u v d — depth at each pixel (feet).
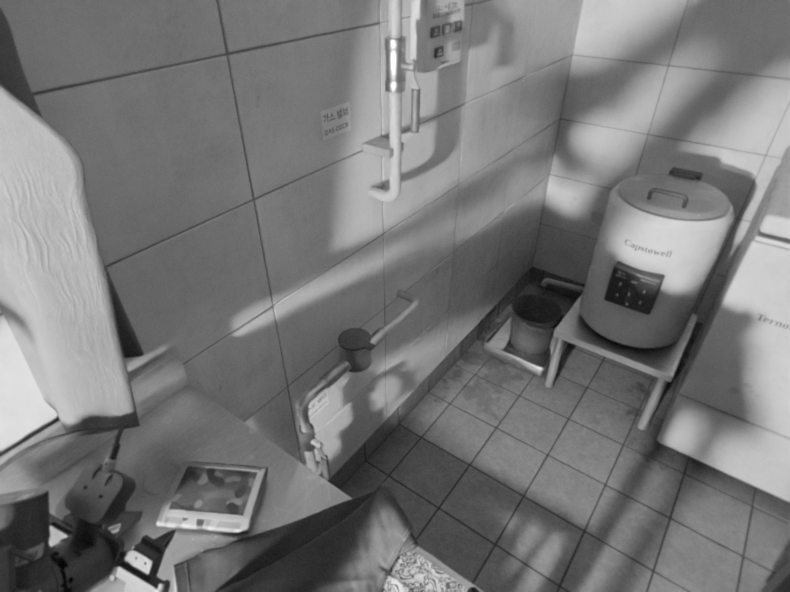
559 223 7.929
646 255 5.184
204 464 2.502
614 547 5.040
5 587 1.314
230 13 2.581
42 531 1.439
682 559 4.936
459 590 2.084
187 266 2.917
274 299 3.621
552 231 8.071
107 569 1.649
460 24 3.991
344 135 3.607
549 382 6.744
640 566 4.885
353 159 3.785
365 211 4.142
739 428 5.153
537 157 6.951
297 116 3.189
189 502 2.337
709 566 4.879
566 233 7.941
